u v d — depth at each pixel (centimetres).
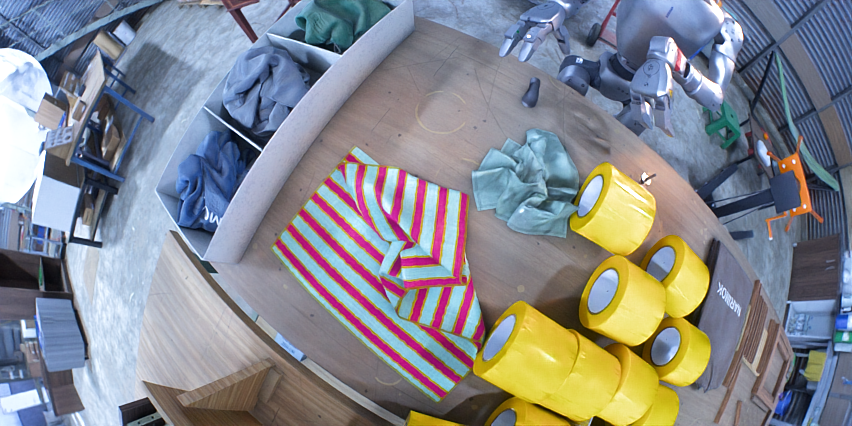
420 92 52.5
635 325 33.6
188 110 141.4
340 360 44.3
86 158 95.1
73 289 111.5
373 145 50.6
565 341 34.3
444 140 50.7
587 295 44.1
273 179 45.4
